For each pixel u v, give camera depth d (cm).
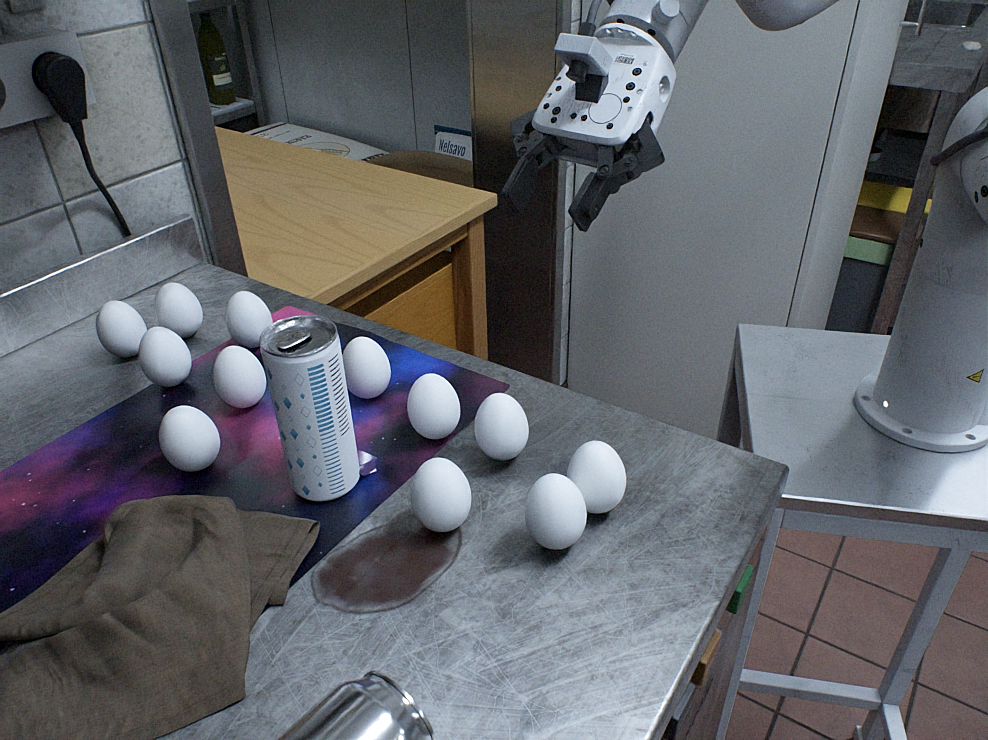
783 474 60.6
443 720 44.0
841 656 149.9
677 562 53.4
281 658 47.6
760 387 80.3
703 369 182.7
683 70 151.5
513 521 56.8
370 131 257.0
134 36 81.5
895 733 115.7
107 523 53.4
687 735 59.5
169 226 87.9
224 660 46.3
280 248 133.6
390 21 231.4
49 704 45.0
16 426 67.2
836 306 210.9
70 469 62.3
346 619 49.9
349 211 146.6
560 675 46.3
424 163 224.7
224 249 97.9
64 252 82.1
